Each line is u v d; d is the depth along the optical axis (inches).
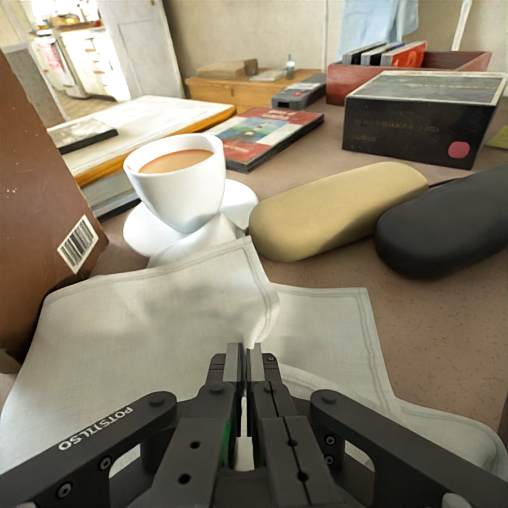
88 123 22.23
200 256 8.36
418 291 7.67
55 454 2.75
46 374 5.75
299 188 9.28
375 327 6.98
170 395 3.71
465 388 5.78
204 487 2.21
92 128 20.99
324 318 7.25
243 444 4.51
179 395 5.05
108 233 11.52
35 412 5.05
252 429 3.85
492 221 7.33
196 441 2.68
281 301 7.47
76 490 2.61
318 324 7.09
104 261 10.22
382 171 9.53
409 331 6.85
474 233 7.16
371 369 6.22
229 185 12.00
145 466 3.43
